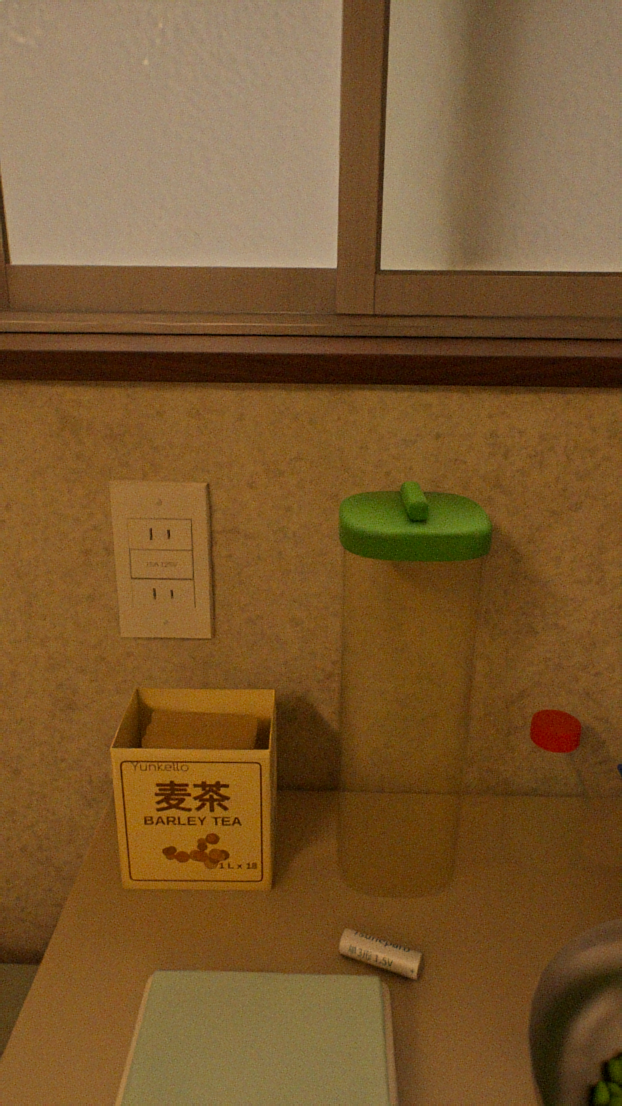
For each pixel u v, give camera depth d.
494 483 0.542
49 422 0.536
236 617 0.582
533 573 0.564
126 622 0.578
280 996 0.413
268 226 0.621
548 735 0.513
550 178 0.582
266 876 0.517
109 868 0.539
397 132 0.575
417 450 0.536
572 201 0.587
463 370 0.507
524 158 0.578
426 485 0.544
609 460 0.535
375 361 0.507
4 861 0.665
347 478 0.544
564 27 0.550
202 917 0.500
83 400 0.530
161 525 0.551
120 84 0.590
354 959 0.471
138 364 0.511
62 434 0.539
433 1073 0.405
